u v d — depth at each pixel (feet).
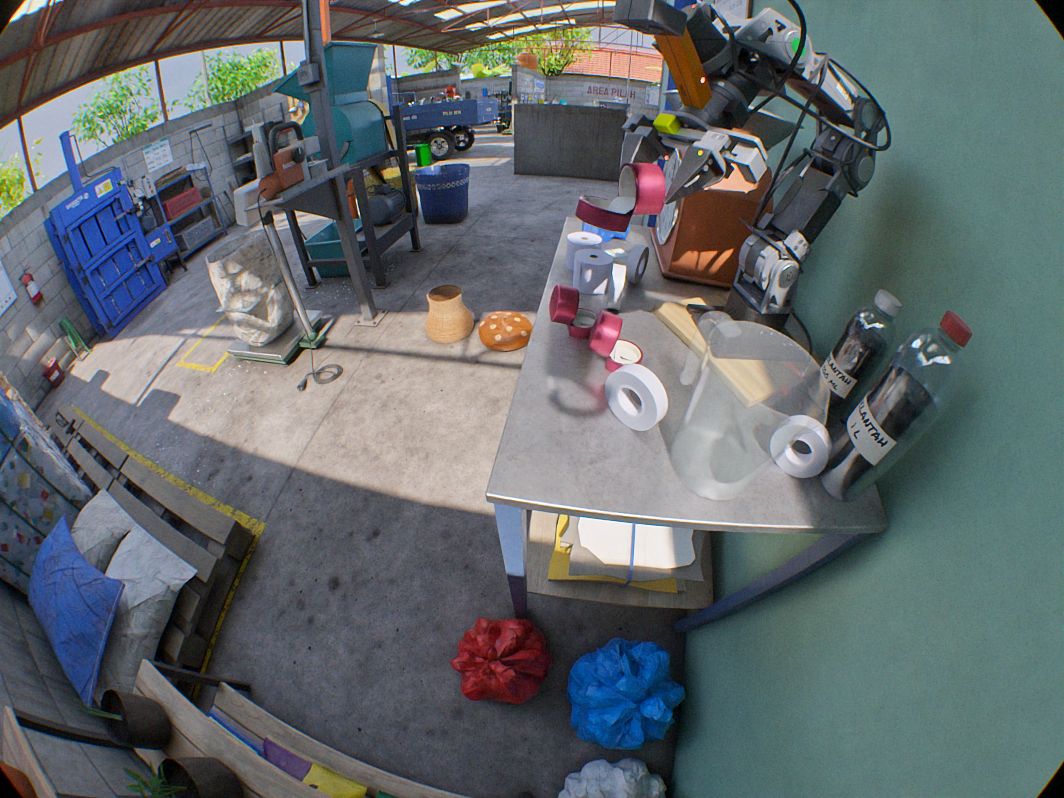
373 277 7.305
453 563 3.297
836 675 0.912
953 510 0.620
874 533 1.021
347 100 4.894
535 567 2.629
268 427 4.397
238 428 4.360
